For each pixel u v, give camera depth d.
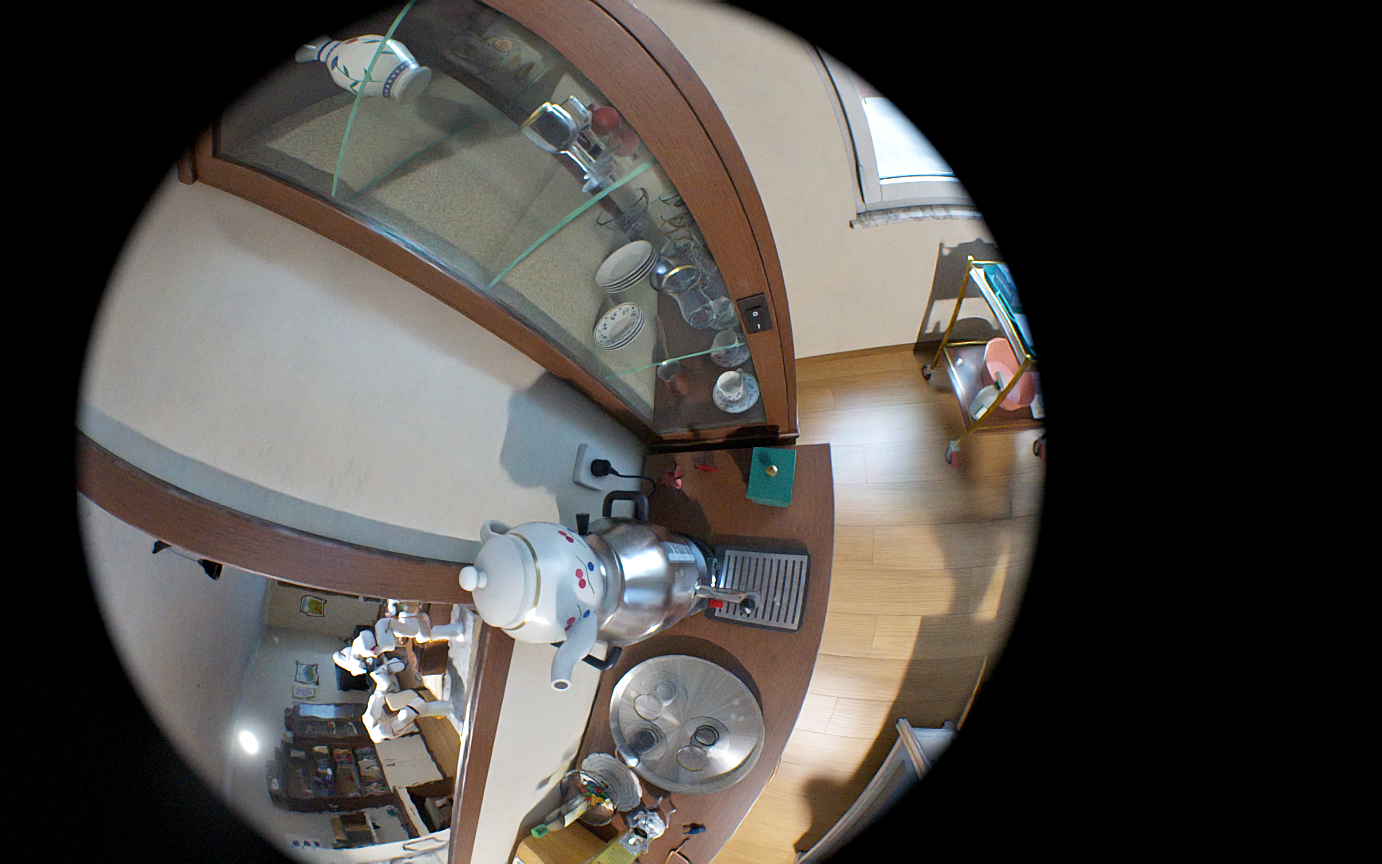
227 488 0.160
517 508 0.442
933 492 0.481
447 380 0.366
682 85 0.064
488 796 0.303
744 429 0.505
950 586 0.311
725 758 0.279
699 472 0.586
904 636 0.404
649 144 0.114
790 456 0.385
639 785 0.344
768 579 0.390
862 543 0.692
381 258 0.251
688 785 0.283
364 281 0.270
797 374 1.105
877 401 0.756
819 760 0.385
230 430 0.165
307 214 0.165
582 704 0.527
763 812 0.368
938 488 0.464
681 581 0.311
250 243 0.145
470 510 0.383
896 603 0.490
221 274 0.128
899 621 0.449
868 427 0.778
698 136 0.097
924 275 0.317
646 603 0.275
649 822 0.229
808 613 0.321
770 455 0.414
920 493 0.532
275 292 0.187
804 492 0.401
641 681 0.482
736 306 0.241
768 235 0.152
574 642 0.189
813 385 1.028
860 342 0.776
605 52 0.051
